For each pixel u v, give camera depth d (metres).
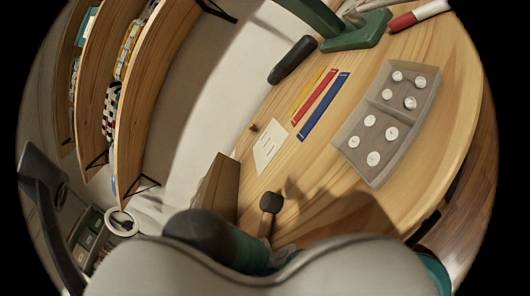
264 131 0.394
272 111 0.421
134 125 0.476
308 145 0.197
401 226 0.056
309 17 0.209
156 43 0.317
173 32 0.356
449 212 0.239
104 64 0.347
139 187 0.838
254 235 0.203
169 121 0.642
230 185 0.354
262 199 0.194
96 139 0.526
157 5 0.201
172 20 0.298
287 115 0.310
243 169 0.402
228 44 0.501
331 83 0.207
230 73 0.564
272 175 0.247
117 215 1.034
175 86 0.566
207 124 0.667
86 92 0.316
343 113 0.158
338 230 0.100
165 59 0.437
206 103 0.619
